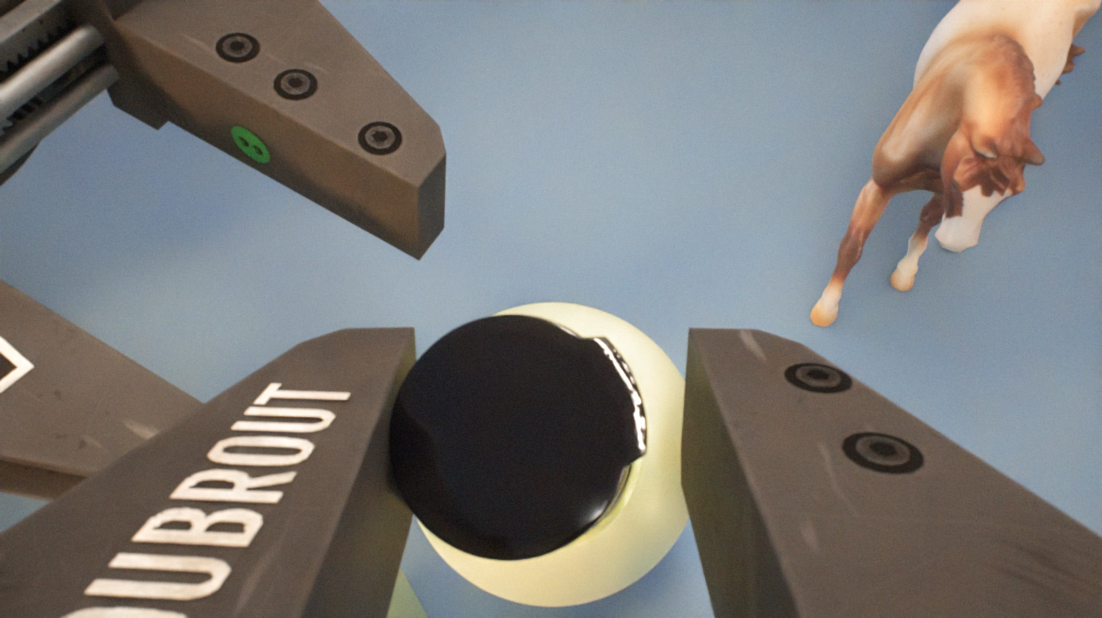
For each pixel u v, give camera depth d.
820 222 0.417
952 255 0.405
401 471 0.101
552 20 0.507
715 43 0.493
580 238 0.414
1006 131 0.243
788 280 0.398
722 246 0.410
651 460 0.124
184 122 0.182
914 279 0.397
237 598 0.068
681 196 0.428
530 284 0.399
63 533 0.076
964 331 0.381
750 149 0.446
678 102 0.466
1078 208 0.420
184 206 0.429
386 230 0.173
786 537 0.076
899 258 0.404
